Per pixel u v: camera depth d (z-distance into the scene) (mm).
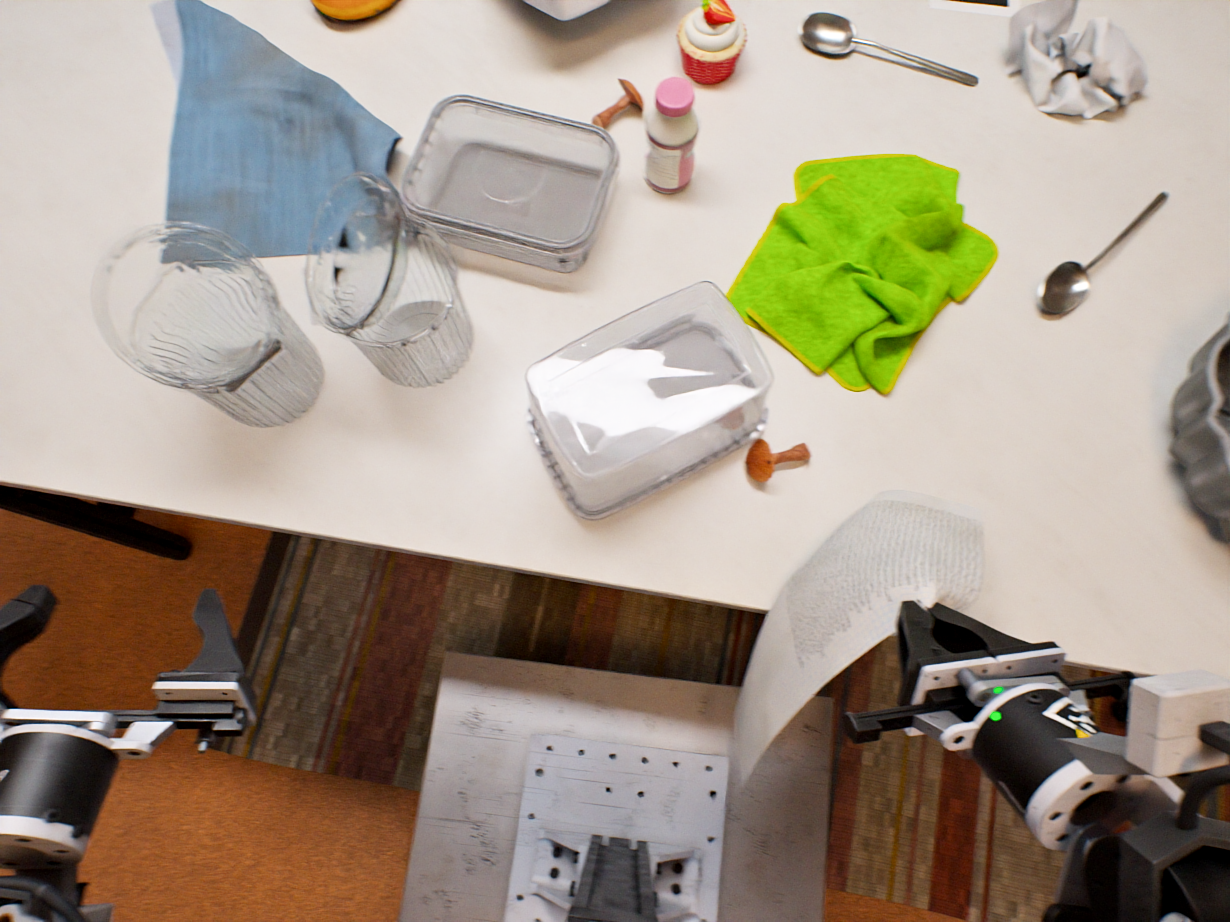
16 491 1013
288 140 774
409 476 685
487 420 698
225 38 797
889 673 1338
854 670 1340
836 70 797
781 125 780
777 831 836
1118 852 319
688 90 660
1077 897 355
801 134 777
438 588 1381
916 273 699
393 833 1279
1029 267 736
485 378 709
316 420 699
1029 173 763
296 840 1277
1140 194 757
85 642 1363
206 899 1254
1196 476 632
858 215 733
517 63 801
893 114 782
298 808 1290
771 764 854
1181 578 658
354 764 1304
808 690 541
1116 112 782
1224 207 752
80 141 778
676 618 1365
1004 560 663
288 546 1402
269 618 1368
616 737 863
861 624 513
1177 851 297
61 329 724
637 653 1349
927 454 688
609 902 564
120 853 1273
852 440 692
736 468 685
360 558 1396
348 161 766
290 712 1326
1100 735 356
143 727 421
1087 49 750
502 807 844
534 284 734
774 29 811
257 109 773
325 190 760
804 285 693
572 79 795
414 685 1337
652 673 1340
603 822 830
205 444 693
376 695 1333
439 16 817
